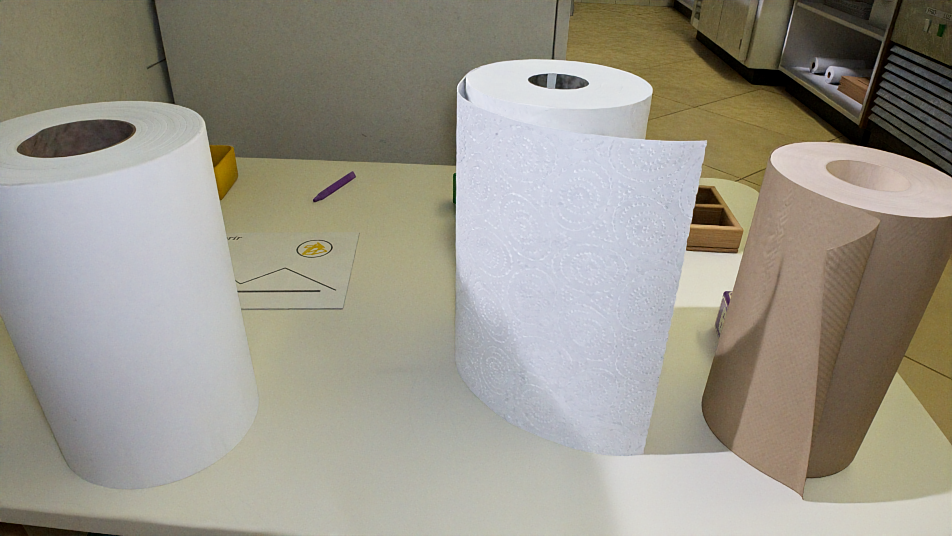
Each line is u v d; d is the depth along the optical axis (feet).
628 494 1.354
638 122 1.317
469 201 1.354
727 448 1.471
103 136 1.249
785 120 9.152
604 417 1.394
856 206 1.084
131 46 2.980
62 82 2.507
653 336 1.287
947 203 1.110
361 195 2.616
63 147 1.223
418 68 3.192
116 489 1.322
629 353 1.304
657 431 1.516
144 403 1.223
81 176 0.993
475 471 1.400
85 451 1.270
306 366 1.689
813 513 1.314
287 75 3.245
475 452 1.448
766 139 8.390
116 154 1.075
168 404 1.253
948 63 6.278
